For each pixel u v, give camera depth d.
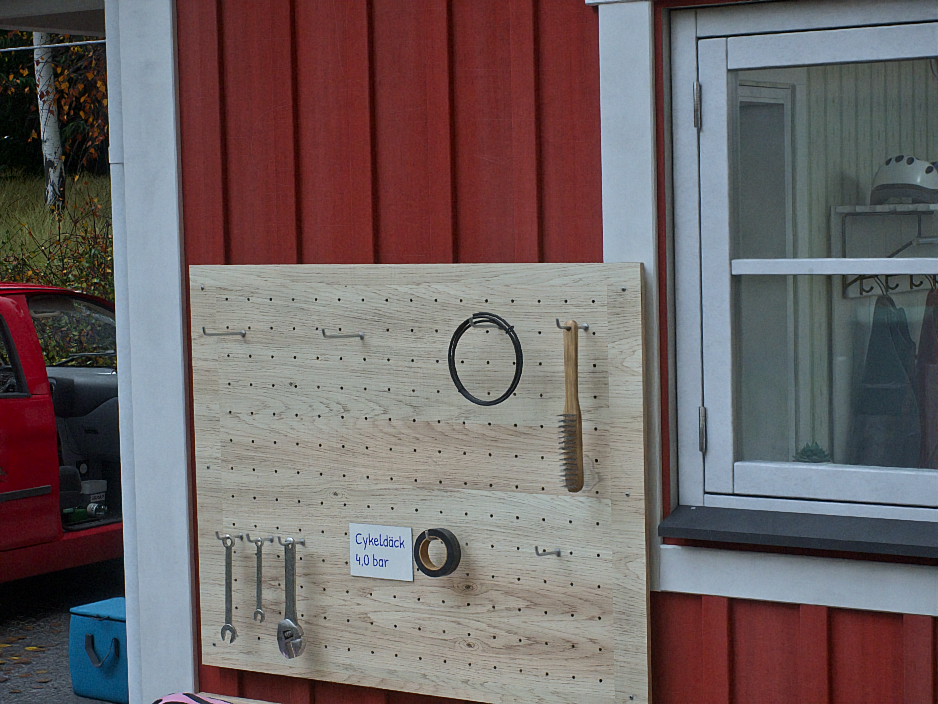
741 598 3.208
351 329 3.551
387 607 3.549
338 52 3.582
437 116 3.459
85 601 9.845
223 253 3.739
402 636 3.535
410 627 3.524
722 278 3.225
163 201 3.807
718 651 3.234
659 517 3.279
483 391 3.408
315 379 3.602
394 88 3.521
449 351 3.380
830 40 3.098
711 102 3.215
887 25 3.083
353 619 3.591
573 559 3.334
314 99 3.617
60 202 28.859
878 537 3.052
